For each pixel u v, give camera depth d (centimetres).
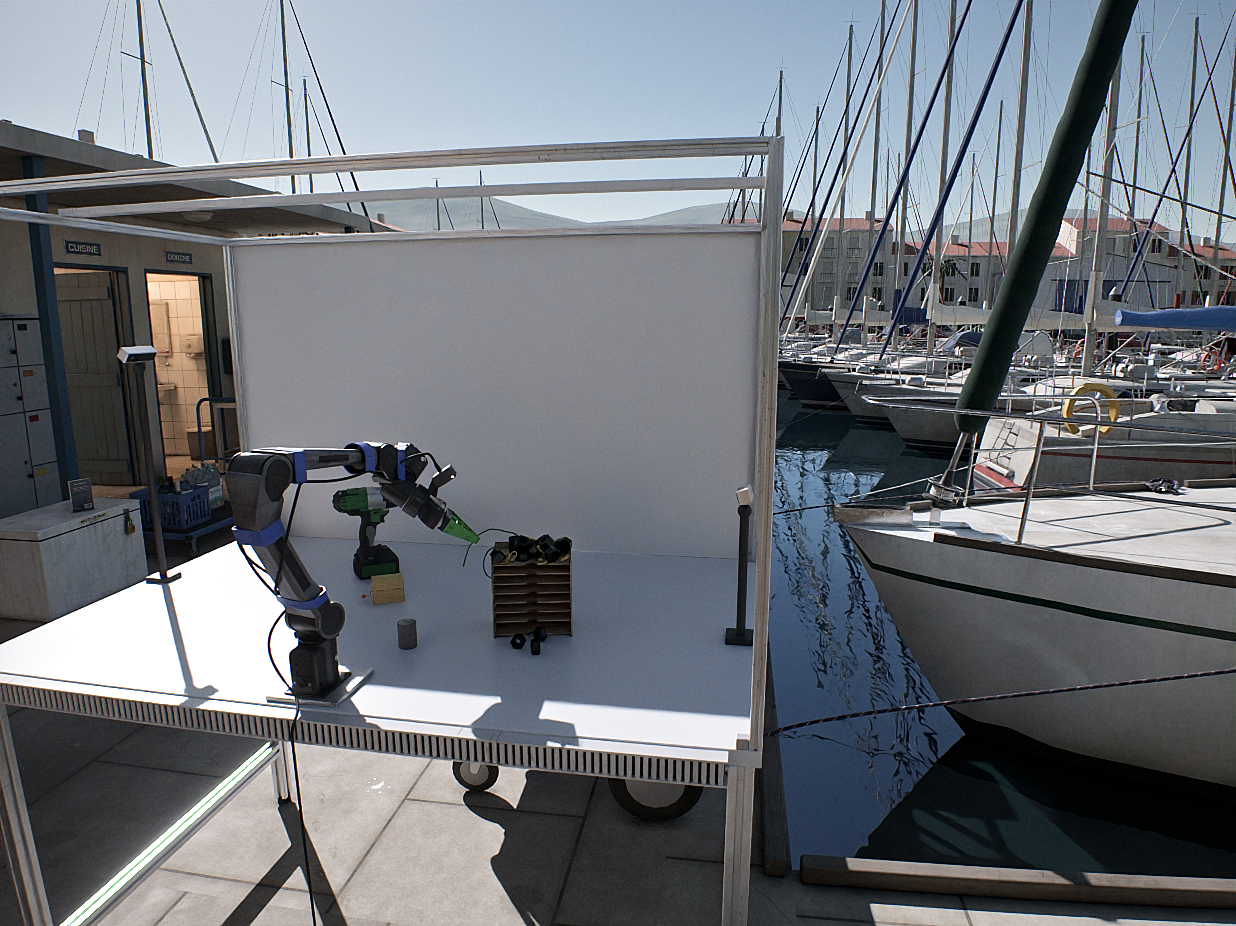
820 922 193.9
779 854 211.5
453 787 253.1
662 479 205.8
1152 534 382.5
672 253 194.3
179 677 136.5
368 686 134.2
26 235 574.3
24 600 386.3
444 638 155.0
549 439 209.0
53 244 599.8
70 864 210.8
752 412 198.4
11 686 133.6
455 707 127.1
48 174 480.5
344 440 219.5
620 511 209.5
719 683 135.7
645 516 208.6
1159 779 360.9
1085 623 338.1
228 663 142.6
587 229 194.8
